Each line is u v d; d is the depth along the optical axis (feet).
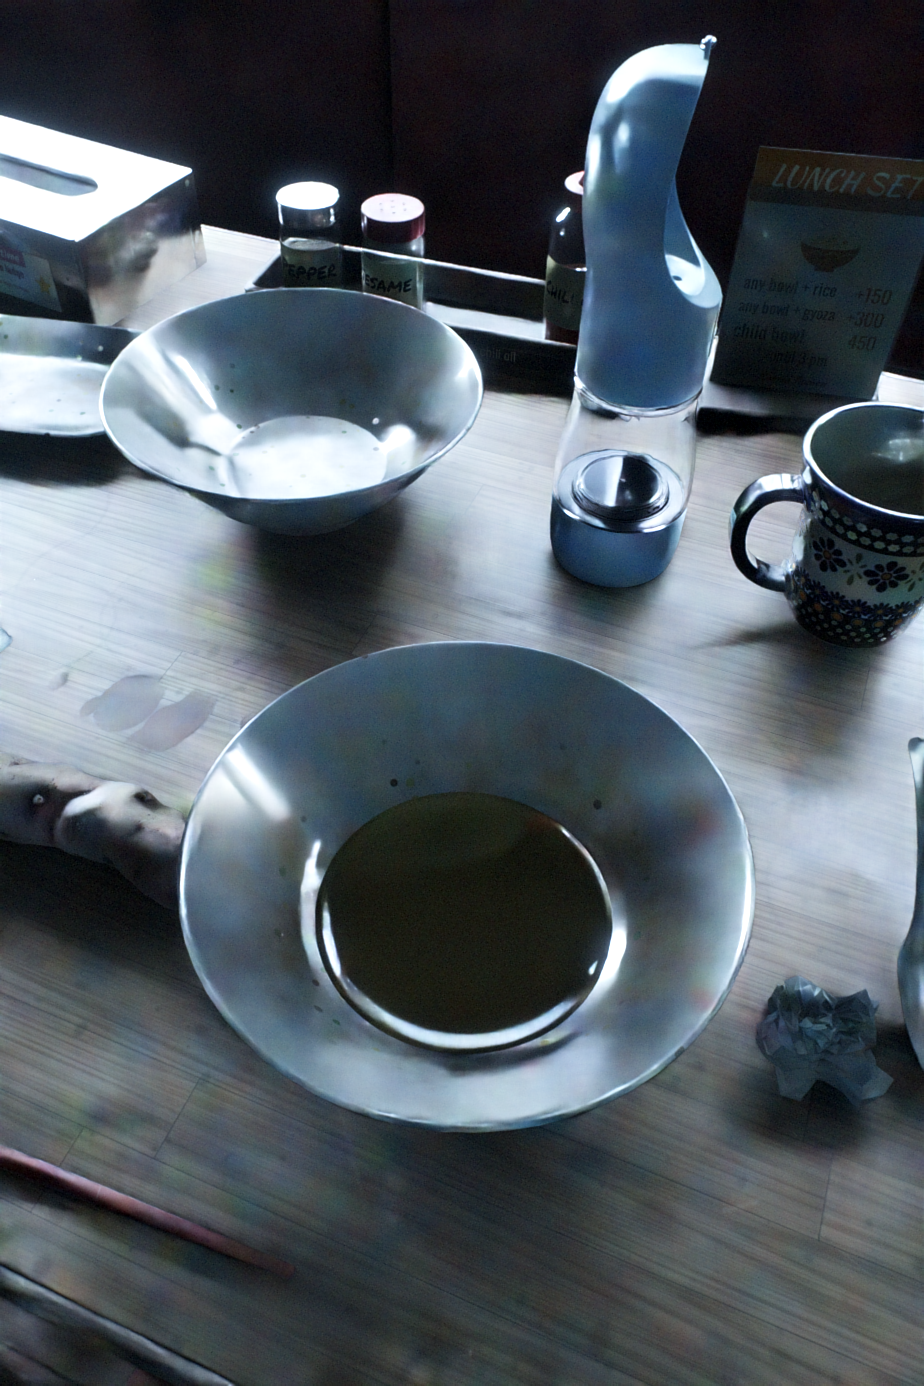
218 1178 1.275
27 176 2.585
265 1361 1.153
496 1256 1.225
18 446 2.216
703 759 1.403
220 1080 1.353
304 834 1.460
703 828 1.373
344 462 2.103
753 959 1.477
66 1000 1.420
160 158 4.175
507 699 1.538
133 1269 1.209
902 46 3.024
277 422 2.187
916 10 2.955
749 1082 1.363
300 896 1.423
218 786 1.373
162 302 2.608
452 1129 1.082
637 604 1.938
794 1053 1.302
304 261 2.442
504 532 2.063
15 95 4.225
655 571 1.954
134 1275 1.205
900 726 1.758
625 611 1.925
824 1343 1.173
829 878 1.564
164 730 1.723
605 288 1.583
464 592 1.951
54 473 2.159
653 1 3.178
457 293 2.588
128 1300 1.189
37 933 1.484
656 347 1.612
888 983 1.456
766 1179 1.286
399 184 3.879
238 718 1.745
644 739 1.463
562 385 2.393
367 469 2.089
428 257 4.034
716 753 1.714
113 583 1.950
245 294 2.167
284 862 1.423
